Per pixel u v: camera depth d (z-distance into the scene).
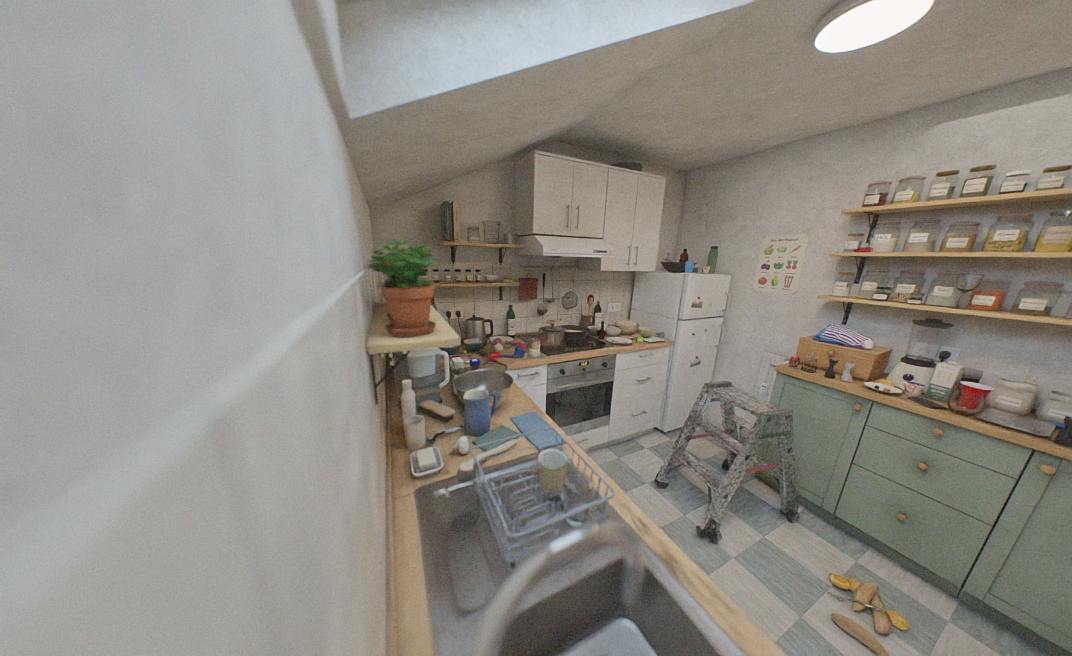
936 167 1.606
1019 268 1.421
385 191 1.442
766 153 2.298
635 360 2.359
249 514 0.112
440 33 0.619
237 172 0.144
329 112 0.483
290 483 0.154
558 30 0.720
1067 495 1.155
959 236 1.469
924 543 1.485
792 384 1.928
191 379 0.097
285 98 0.238
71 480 0.060
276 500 0.136
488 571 0.627
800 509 1.953
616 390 2.345
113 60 0.079
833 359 1.847
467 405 1.065
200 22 0.124
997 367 1.496
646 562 0.652
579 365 2.114
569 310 2.675
